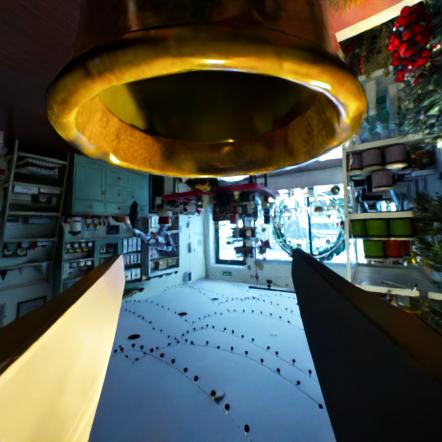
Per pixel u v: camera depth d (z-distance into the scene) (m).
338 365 0.063
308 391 1.935
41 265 3.247
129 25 0.072
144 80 0.186
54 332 0.052
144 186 4.287
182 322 3.402
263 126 0.198
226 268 6.072
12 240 2.883
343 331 0.060
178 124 0.207
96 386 0.069
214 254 6.522
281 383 2.031
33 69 1.626
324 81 0.080
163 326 3.275
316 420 1.664
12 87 1.824
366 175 1.236
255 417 1.686
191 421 1.665
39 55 1.502
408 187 2.250
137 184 4.159
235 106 0.210
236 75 0.213
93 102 0.129
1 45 1.439
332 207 4.583
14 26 1.312
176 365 2.326
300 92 0.162
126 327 3.274
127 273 4.140
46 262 3.212
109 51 0.070
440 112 0.283
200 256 6.294
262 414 1.710
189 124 0.211
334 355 0.065
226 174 0.218
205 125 0.213
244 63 0.070
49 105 0.095
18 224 3.100
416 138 1.007
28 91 1.868
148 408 1.795
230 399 1.856
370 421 0.053
